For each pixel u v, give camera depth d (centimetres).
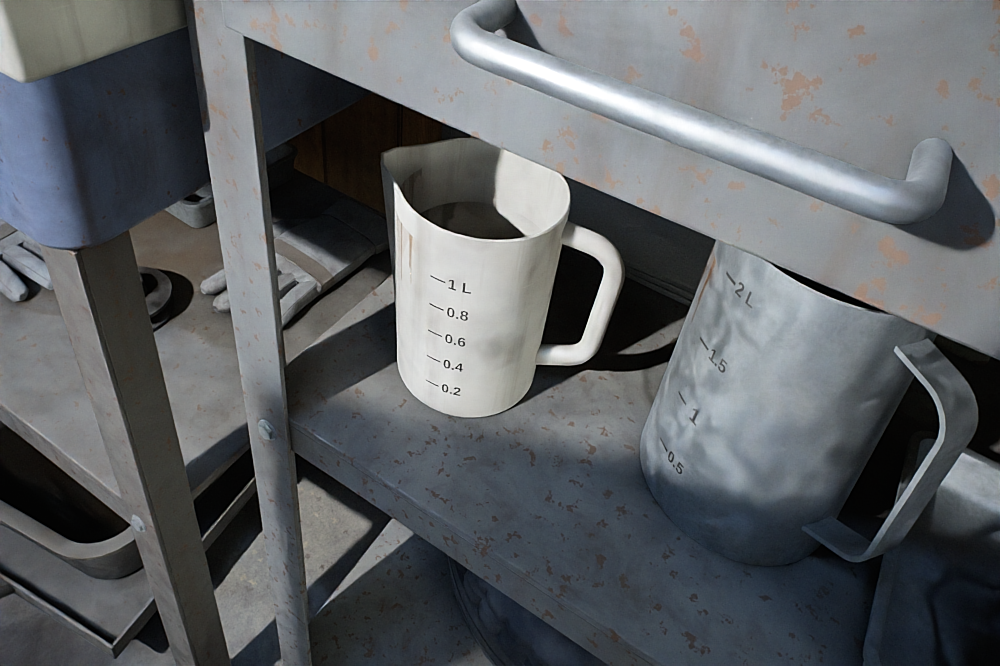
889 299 23.0
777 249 24.2
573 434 52.4
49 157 40.8
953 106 19.7
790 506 42.9
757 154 19.0
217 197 41.8
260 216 40.5
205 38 35.9
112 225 45.4
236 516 102.6
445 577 81.1
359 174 119.4
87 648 87.8
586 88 20.7
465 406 51.4
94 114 41.5
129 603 85.3
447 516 46.3
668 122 19.9
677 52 22.9
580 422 53.3
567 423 53.1
